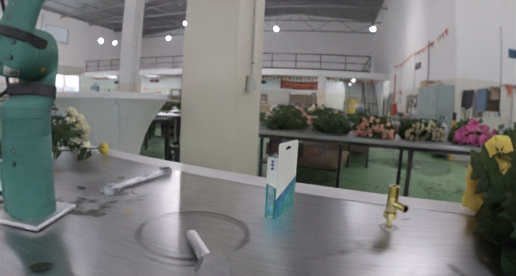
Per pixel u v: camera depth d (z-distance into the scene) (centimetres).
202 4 191.9
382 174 459.7
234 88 191.0
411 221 52.5
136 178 71.0
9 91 40.5
